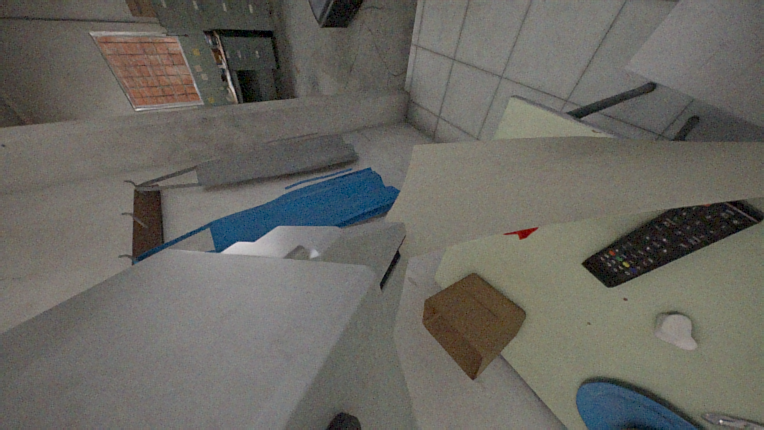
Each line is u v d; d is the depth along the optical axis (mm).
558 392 570
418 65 1574
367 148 1501
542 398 616
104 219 911
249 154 1202
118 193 1012
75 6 2920
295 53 3231
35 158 935
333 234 55
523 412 622
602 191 112
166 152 1152
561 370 544
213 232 850
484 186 160
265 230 885
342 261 57
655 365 395
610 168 151
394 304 92
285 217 942
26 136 896
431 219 119
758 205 268
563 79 981
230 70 3704
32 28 2853
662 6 730
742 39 302
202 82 3989
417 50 1542
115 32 3212
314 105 1404
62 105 3329
